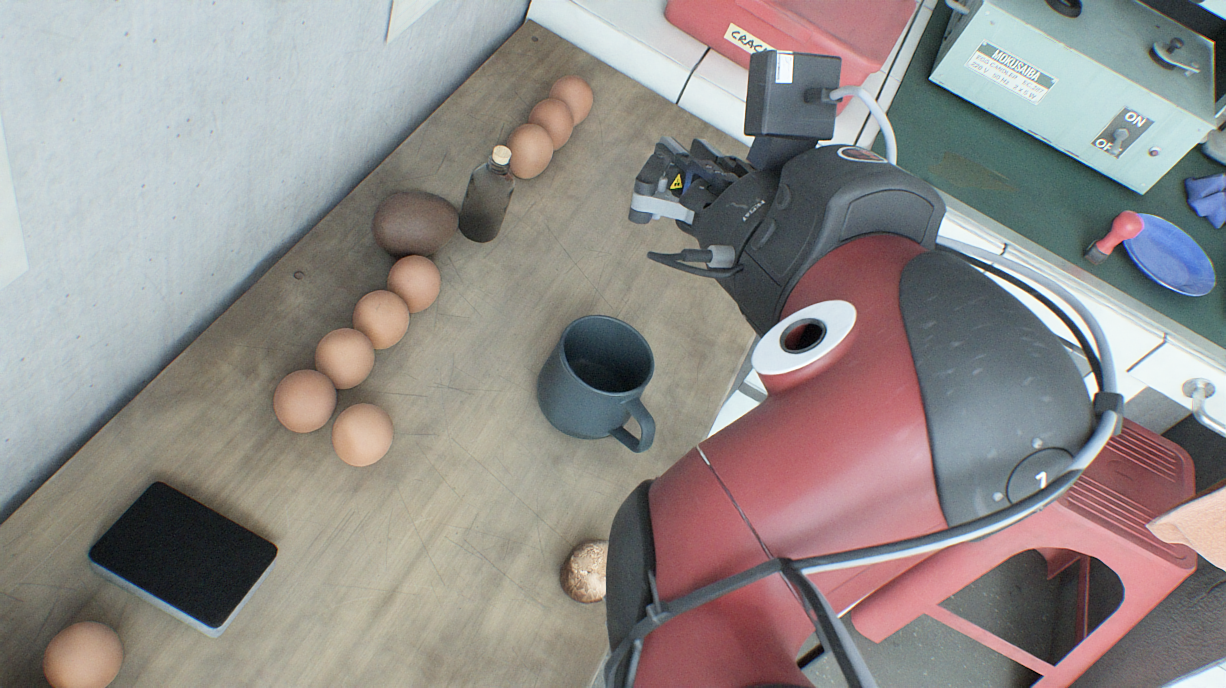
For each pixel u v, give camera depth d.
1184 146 1.222
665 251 1.023
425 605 0.731
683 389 0.926
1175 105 1.192
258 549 0.689
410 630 0.717
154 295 0.722
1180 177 1.355
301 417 0.736
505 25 1.145
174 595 0.655
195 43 0.597
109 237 0.626
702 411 0.918
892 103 1.236
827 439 0.375
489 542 0.775
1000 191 1.200
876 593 1.763
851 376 0.386
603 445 0.860
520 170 0.982
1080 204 1.239
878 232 0.456
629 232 1.022
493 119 1.052
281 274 0.855
